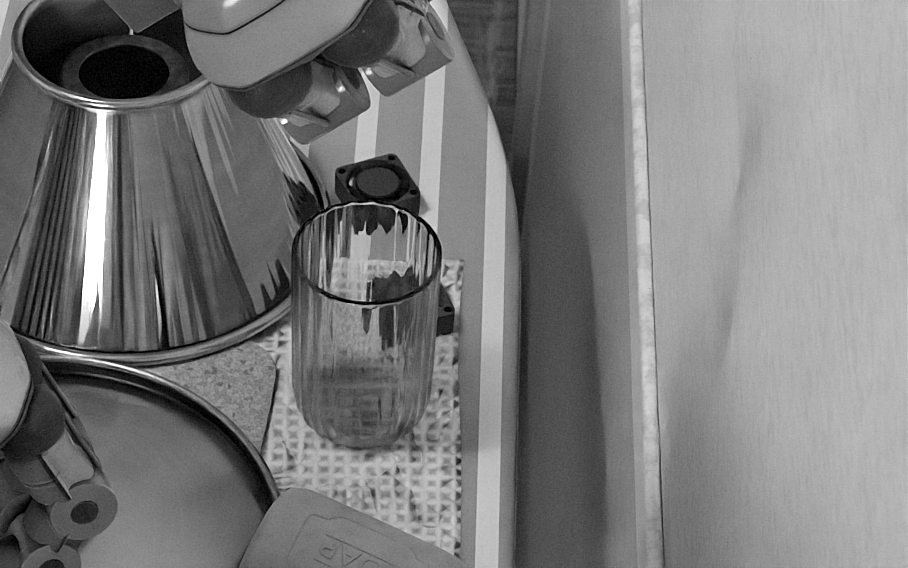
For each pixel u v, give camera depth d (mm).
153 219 1103
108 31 1191
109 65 1223
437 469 1098
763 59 764
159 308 1118
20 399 781
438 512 1081
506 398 1135
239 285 1135
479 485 1095
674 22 1037
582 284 1470
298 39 672
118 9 713
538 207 2018
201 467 1067
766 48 759
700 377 873
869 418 558
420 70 720
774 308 710
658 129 1077
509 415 1129
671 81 1035
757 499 720
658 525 960
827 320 621
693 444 881
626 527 1106
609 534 1188
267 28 668
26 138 1101
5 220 1117
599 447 1277
